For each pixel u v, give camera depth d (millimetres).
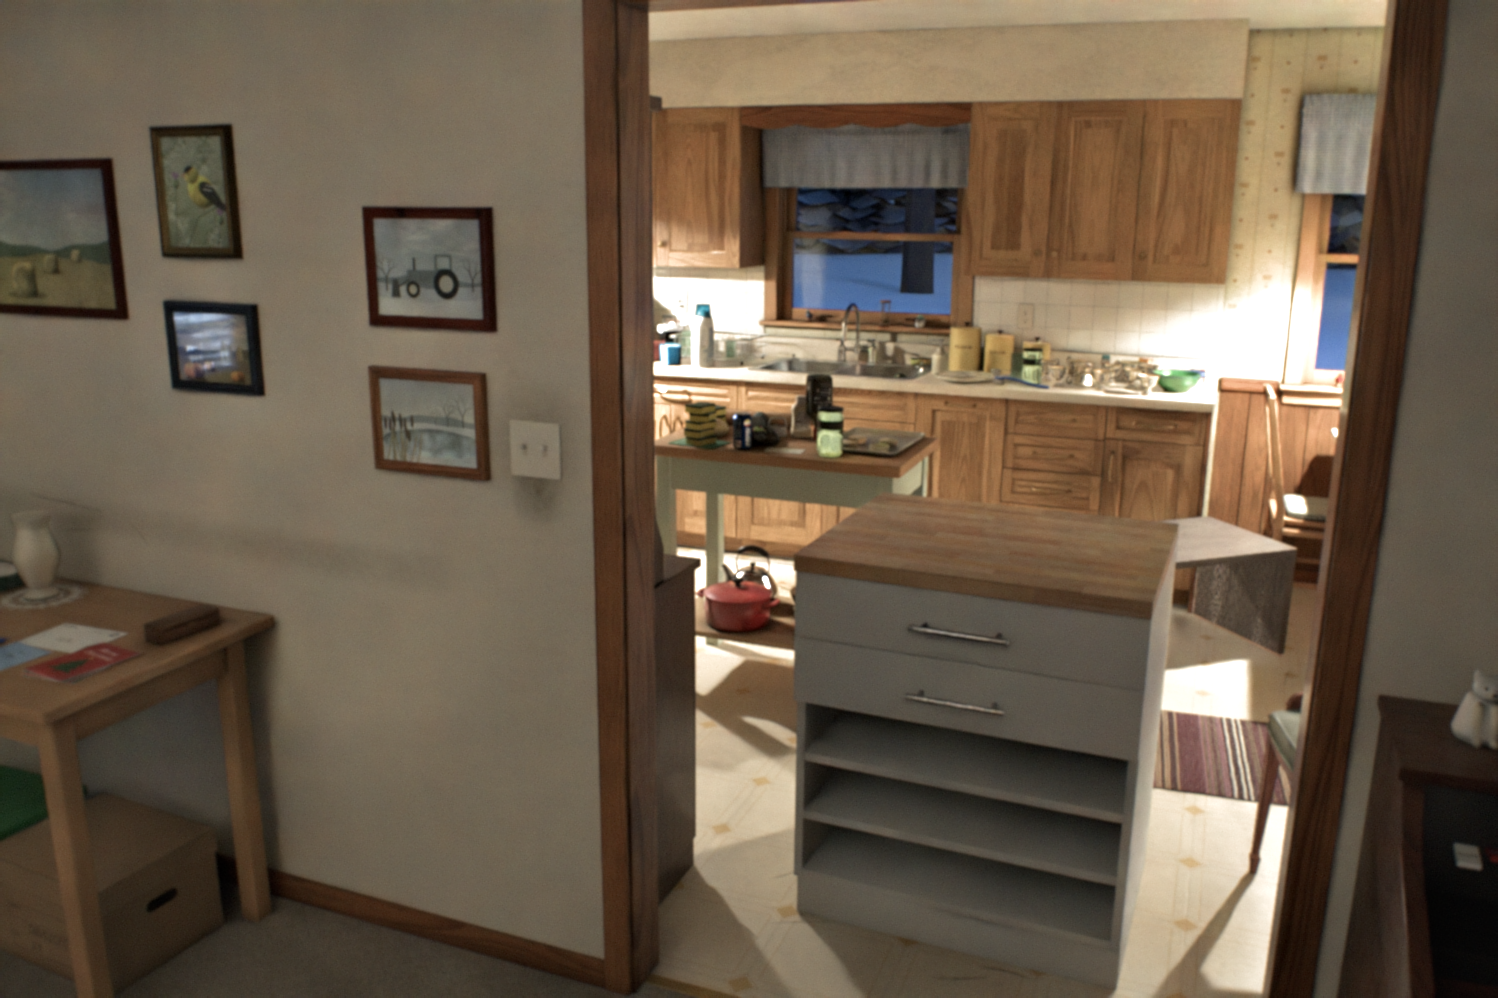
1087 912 2674
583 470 2351
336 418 2553
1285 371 5291
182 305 2619
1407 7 1664
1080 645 2429
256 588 2749
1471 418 1762
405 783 2709
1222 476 5502
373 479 2551
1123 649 2395
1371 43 4903
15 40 2663
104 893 2499
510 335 2347
